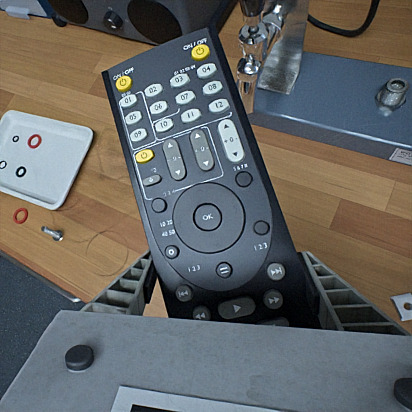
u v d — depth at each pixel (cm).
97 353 7.9
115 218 51.6
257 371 7.0
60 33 69.9
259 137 48.7
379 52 47.3
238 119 15.2
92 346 8.1
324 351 7.3
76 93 62.8
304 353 7.3
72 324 8.9
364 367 6.8
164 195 15.6
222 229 14.5
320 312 12.5
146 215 15.9
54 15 67.9
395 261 38.5
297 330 7.9
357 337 7.6
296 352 7.4
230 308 14.0
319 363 7.0
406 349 7.1
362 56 47.9
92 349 8.0
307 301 13.6
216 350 7.6
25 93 67.1
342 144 43.5
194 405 6.4
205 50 15.7
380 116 40.6
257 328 8.1
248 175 14.5
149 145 16.1
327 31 50.9
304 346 7.5
